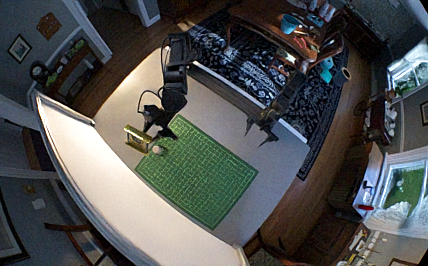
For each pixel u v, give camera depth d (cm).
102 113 93.7
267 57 207.0
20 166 129.1
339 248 82.1
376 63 203.6
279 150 89.0
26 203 36.9
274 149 89.1
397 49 111.8
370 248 57.8
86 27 129.1
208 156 87.7
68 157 40.4
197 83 98.7
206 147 88.9
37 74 94.8
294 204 159.3
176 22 217.8
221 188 83.5
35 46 74.8
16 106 67.0
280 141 90.3
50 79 110.0
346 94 198.3
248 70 200.0
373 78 206.9
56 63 112.5
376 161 110.8
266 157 88.0
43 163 162.1
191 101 95.7
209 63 201.8
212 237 73.6
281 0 145.4
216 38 214.3
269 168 86.4
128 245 27.2
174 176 84.8
